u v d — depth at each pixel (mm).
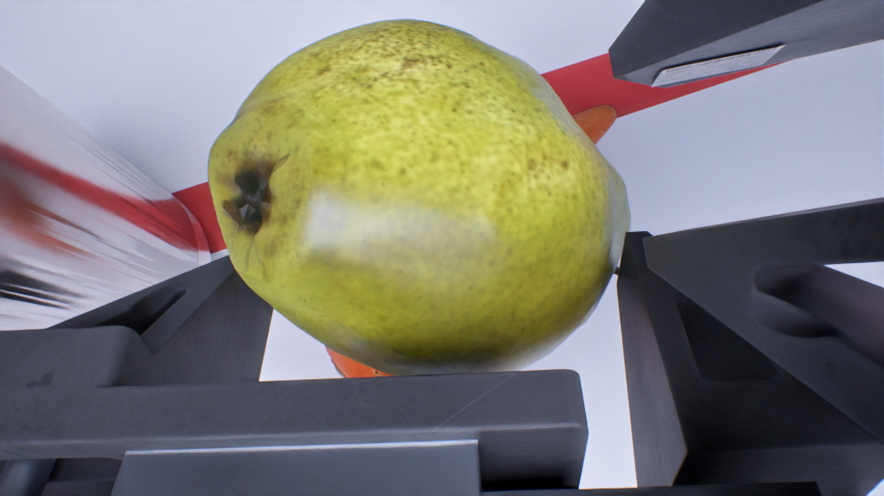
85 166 180
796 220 61
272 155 90
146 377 85
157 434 71
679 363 100
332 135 87
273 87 98
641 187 315
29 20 322
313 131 87
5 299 161
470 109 92
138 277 217
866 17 77
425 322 89
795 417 92
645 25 82
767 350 67
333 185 84
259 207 91
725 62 86
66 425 72
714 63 86
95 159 190
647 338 110
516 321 94
